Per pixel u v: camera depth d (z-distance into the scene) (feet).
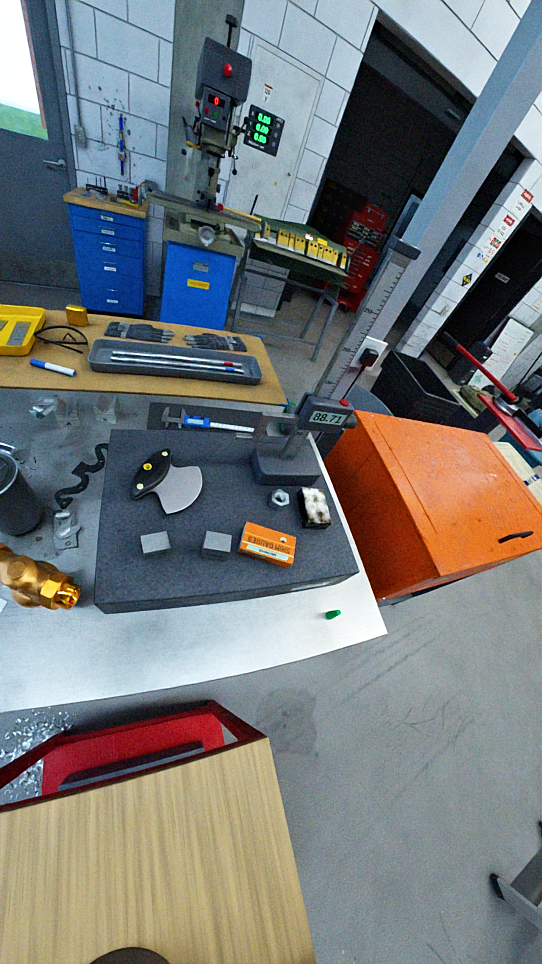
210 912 0.974
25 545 1.266
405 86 5.573
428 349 15.602
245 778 1.322
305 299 14.124
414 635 4.626
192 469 1.458
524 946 2.406
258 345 3.288
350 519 2.695
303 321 11.837
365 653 4.209
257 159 6.175
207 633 1.306
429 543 1.863
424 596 5.184
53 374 2.072
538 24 0.805
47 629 1.101
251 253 6.775
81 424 1.793
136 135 5.389
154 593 1.091
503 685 4.486
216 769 1.315
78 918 0.862
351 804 2.955
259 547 1.281
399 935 2.293
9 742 2.448
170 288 5.862
